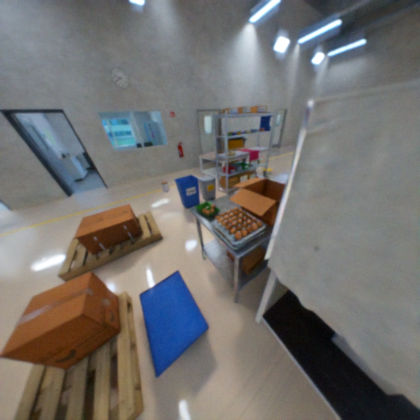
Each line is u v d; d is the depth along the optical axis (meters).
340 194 0.315
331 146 0.292
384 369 0.344
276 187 1.174
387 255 0.284
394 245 0.269
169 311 1.108
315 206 0.363
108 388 0.799
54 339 0.733
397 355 0.311
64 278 1.534
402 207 0.237
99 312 0.895
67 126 5.945
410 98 0.200
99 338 0.924
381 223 0.264
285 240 0.507
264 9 4.106
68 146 6.215
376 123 0.236
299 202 0.406
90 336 0.872
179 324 1.030
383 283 0.307
